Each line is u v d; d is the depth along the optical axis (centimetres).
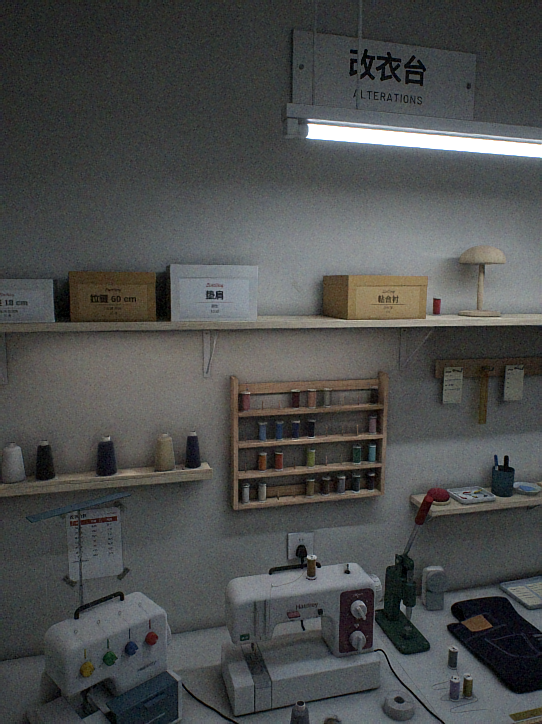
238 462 175.8
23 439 157.8
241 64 160.7
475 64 178.8
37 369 156.5
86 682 128.4
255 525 180.1
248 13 159.4
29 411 157.3
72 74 149.4
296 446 180.4
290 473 175.6
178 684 139.9
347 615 151.9
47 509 162.0
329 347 179.1
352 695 151.5
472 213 186.7
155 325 140.0
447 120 125.9
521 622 181.6
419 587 200.1
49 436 159.6
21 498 159.7
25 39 145.4
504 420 200.7
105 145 153.8
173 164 159.2
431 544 199.2
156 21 153.2
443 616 187.8
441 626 182.4
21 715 143.4
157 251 161.1
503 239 191.1
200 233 163.7
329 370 180.1
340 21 166.7
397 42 172.2
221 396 171.6
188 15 155.2
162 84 155.7
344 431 184.3
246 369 172.7
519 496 193.8
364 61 169.0
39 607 165.0
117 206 156.6
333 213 173.8
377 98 171.5
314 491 183.2
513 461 204.1
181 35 155.4
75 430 161.3
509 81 184.1
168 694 138.1
